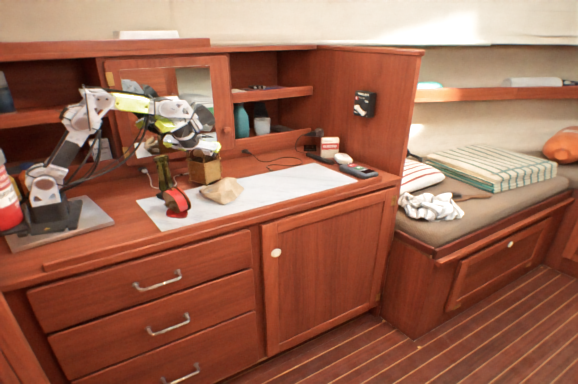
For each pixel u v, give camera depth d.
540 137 2.251
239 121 1.502
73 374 0.930
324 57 1.458
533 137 2.245
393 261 1.504
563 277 1.931
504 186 1.638
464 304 1.668
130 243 0.874
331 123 1.537
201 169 1.206
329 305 1.415
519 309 1.712
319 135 1.599
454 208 1.440
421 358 1.458
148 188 1.223
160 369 1.082
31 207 0.929
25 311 0.818
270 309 1.233
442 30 1.543
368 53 1.277
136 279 0.913
